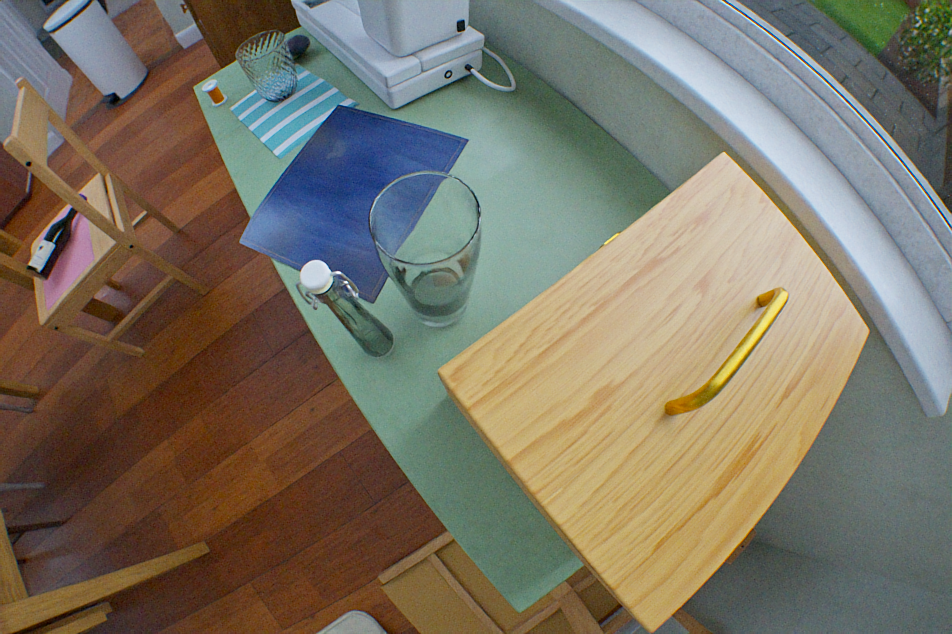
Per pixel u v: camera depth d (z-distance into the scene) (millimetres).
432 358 384
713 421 201
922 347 217
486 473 347
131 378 1086
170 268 981
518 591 306
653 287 230
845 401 347
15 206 1335
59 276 731
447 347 388
